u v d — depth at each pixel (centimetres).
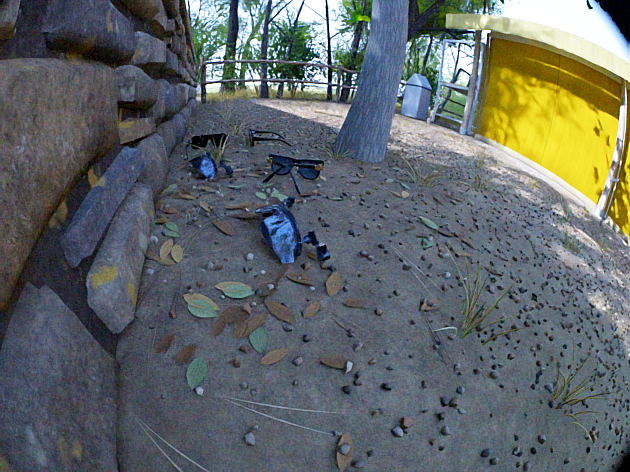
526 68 162.2
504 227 46.7
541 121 179.8
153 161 37.6
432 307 26.5
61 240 12.6
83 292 15.3
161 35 42.9
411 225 42.2
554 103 146.7
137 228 27.3
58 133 10.1
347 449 14.1
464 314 25.7
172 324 22.8
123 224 25.2
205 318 24.1
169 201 44.1
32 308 7.8
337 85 395.2
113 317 18.7
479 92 273.1
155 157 38.7
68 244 13.2
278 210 35.0
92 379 11.0
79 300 14.4
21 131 5.8
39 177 8.4
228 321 23.8
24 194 6.9
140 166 30.2
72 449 5.8
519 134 223.3
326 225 39.9
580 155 136.2
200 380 18.3
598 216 120.1
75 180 14.8
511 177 105.7
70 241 13.2
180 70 80.1
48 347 7.6
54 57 7.3
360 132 70.6
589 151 119.5
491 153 184.4
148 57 29.0
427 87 315.9
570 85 106.7
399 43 50.7
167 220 38.9
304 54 416.4
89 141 15.3
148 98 32.2
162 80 51.7
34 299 8.2
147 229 31.1
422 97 324.7
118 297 18.6
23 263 7.1
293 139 92.4
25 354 5.8
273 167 57.3
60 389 7.4
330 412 17.2
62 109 10.0
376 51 54.5
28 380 5.1
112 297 17.9
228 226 38.1
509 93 210.9
